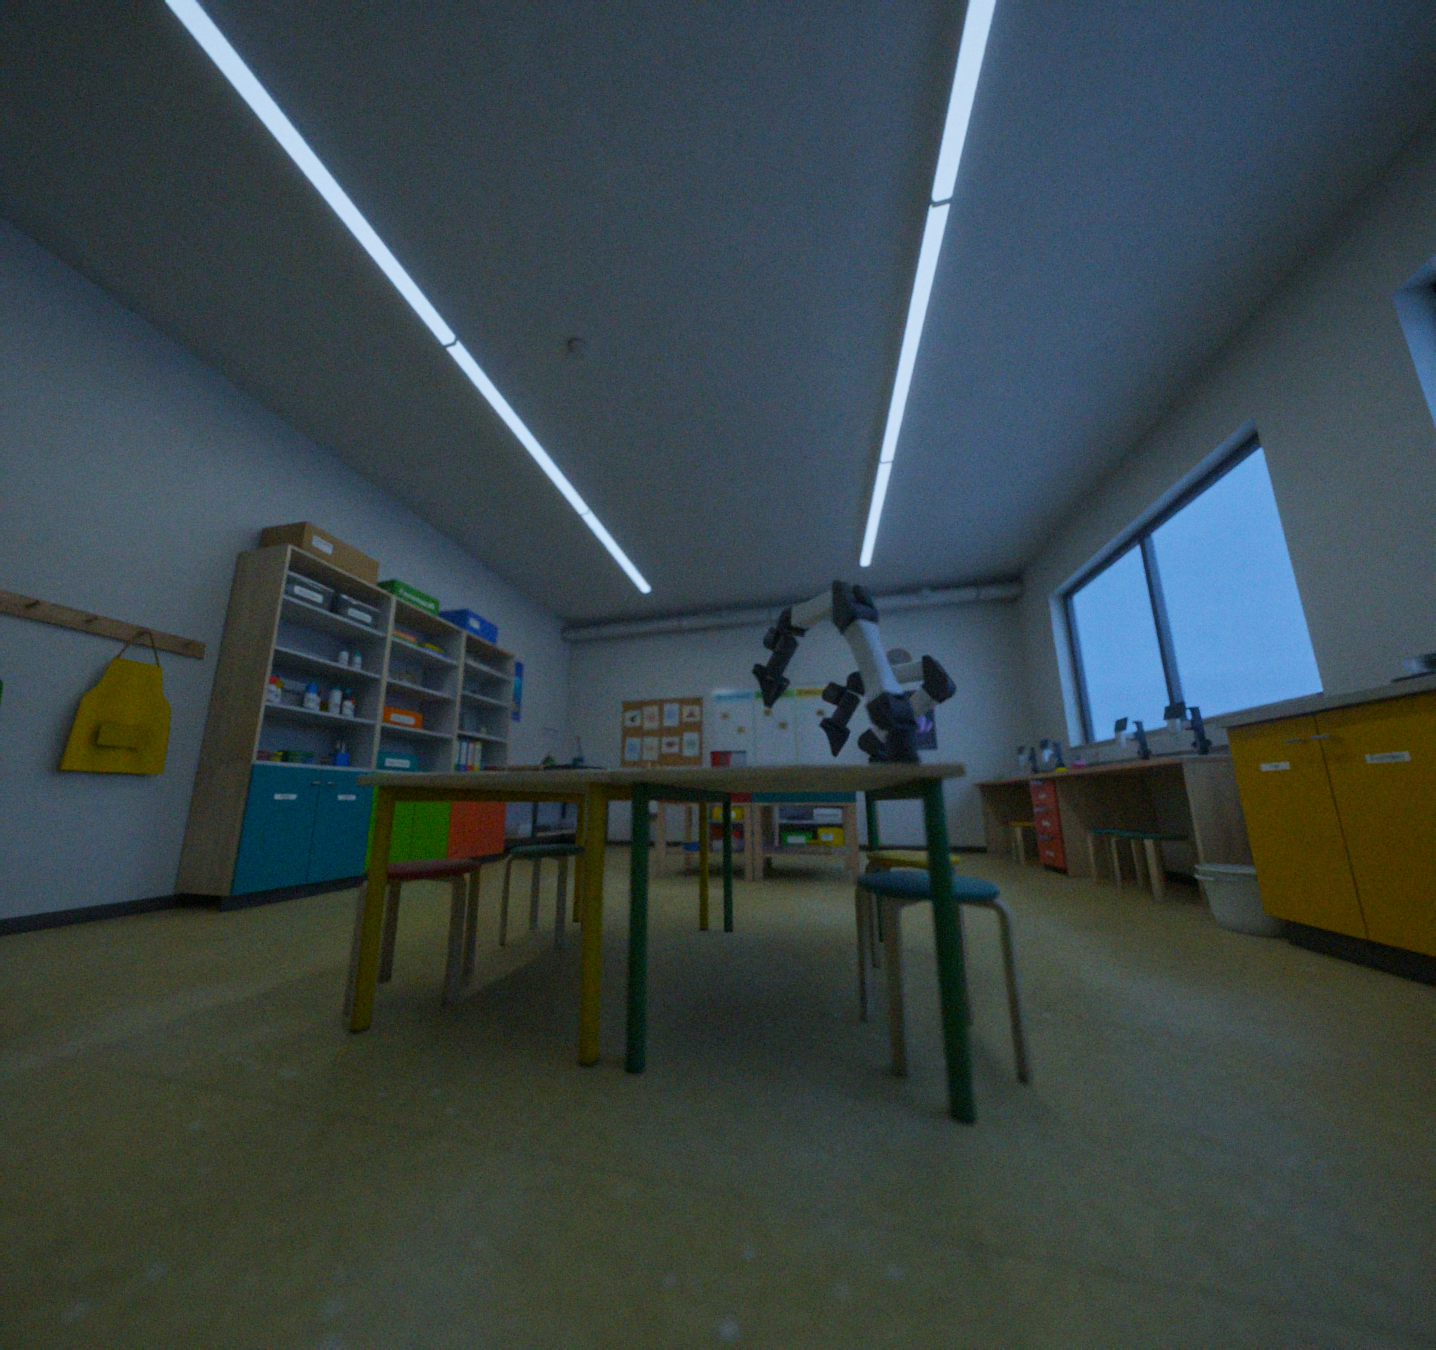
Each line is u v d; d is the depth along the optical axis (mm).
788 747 5529
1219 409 2586
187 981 1401
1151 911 2255
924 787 880
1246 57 1560
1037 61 1567
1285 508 2259
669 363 2638
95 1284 516
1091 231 2034
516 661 5302
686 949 1692
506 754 4454
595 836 1018
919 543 4480
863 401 2892
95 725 2138
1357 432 1954
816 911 2278
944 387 2797
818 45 1532
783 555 4689
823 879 3228
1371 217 1873
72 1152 712
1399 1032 1069
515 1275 524
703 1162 689
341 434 3137
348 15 1471
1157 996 1270
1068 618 4388
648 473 3517
